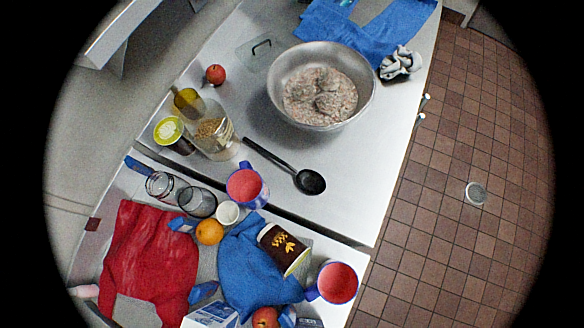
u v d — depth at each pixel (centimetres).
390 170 63.1
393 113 68.5
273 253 50.9
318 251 57.6
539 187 147.0
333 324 52.4
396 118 67.9
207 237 53.3
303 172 63.0
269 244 51.6
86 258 53.8
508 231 139.6
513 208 144.0
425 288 133.1
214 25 69.4
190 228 55.0
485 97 171.9
